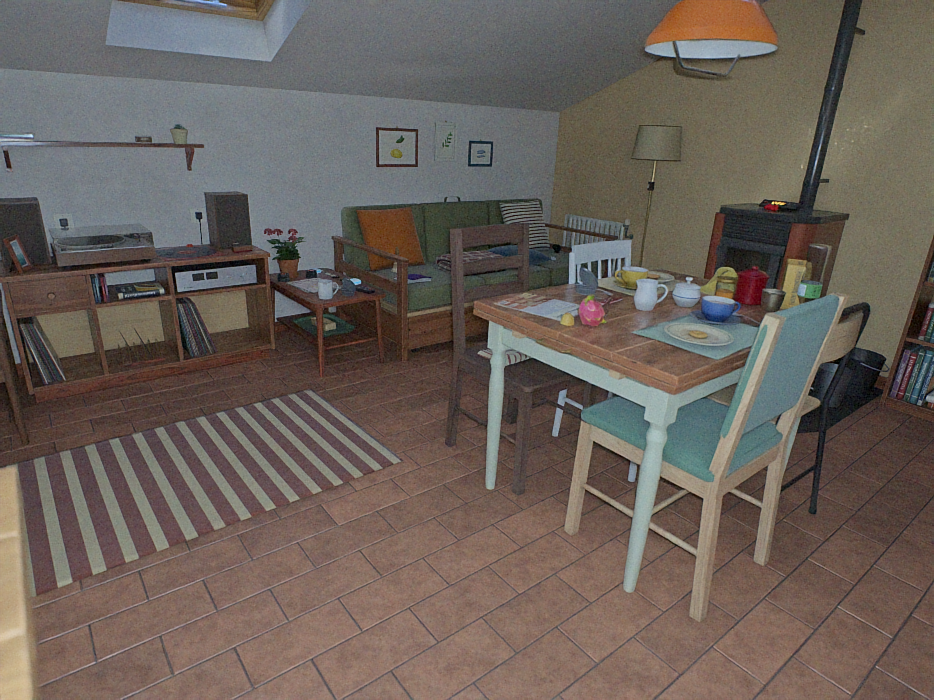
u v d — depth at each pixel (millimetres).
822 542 1977
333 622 1577
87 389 2860
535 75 3914
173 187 3206
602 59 3846
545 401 2498
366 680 1411
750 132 3619
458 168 4352
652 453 1549
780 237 2855
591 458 2453
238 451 2389
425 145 4117
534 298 2012
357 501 2105
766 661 1503
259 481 2191
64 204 2920
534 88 4155
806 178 3186
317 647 1497
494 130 4451
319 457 2370
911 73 2923
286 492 2130
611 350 1546
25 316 2585
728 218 3055
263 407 2779
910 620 1650
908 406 2970
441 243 4195
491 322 1981
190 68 2953
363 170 3881
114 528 1900
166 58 2811
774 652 1531
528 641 1541
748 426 1480
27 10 2249
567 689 1408
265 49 3029
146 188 3126
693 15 1575
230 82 3192
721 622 1624
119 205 3072
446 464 2367
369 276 3558
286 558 1808
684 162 4012
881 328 3248
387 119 3876
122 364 2965
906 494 2271
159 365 3011
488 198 4619
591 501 2158
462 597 1682
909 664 1504
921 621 1647
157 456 2329
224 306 3515
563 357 1754
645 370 1457
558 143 4885
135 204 3116
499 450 2489
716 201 3882
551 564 1827
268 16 2959
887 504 2202
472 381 3185
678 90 3946
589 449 1856
